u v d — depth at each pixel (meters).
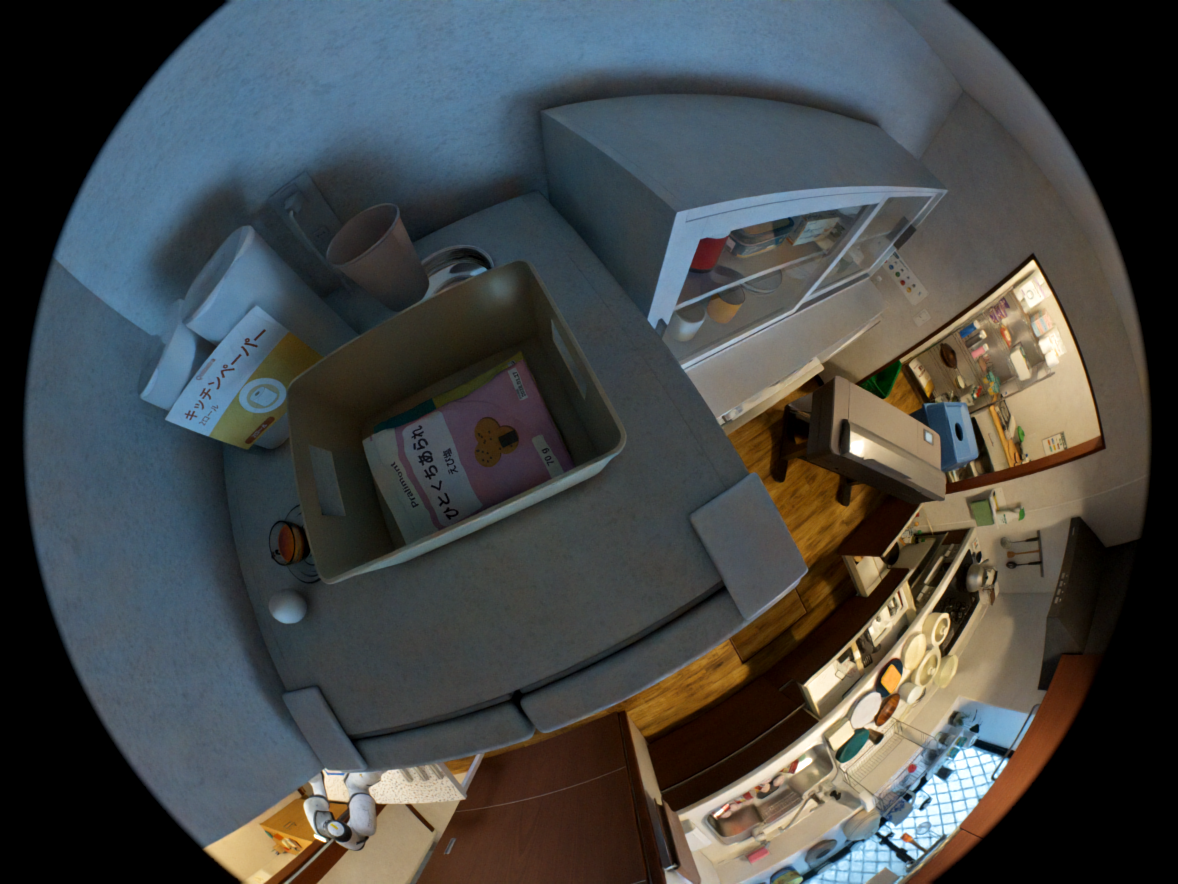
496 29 0.191
